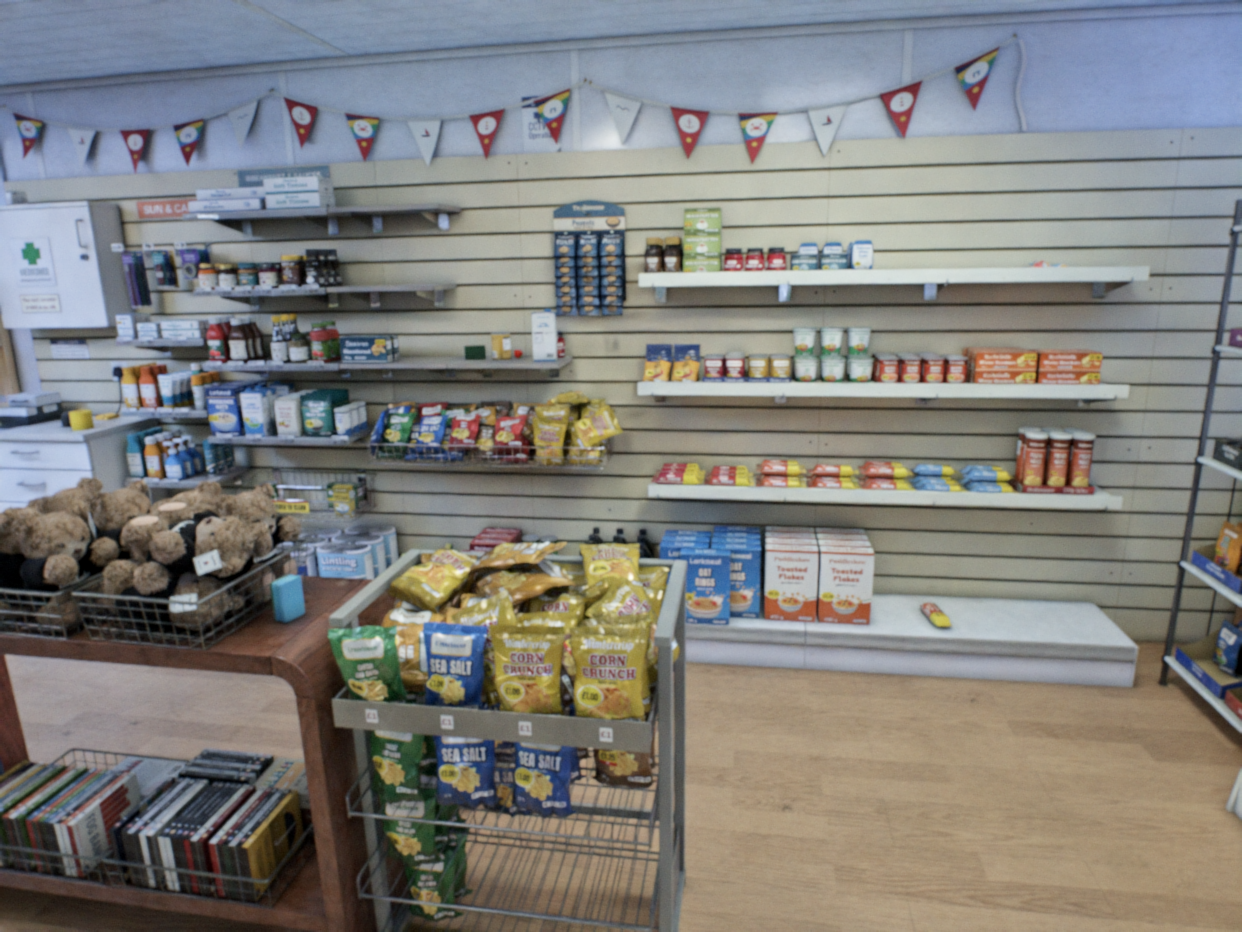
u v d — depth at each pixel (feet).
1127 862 6.480
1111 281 9.037
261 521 5.484
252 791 5.886
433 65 10.061
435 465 11.340
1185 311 9.277
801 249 9.602
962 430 10.031
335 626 4.831
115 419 11.606
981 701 8.973
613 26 9.183
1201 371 9.405
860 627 9.723
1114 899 6.102
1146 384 9.581
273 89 10.462
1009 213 9.337
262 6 8.192
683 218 9.961
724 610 9.814
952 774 7.692
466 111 10.134
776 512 10.689
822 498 9.700
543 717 4.488
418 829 5.193
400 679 4.693
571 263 10.123
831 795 7.430
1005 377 9.070
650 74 9.670
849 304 9.927
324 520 11.856
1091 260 9.313
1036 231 9.336
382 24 8.908
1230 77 8.682
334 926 5.253
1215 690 8.239
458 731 4.605
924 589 10.612
